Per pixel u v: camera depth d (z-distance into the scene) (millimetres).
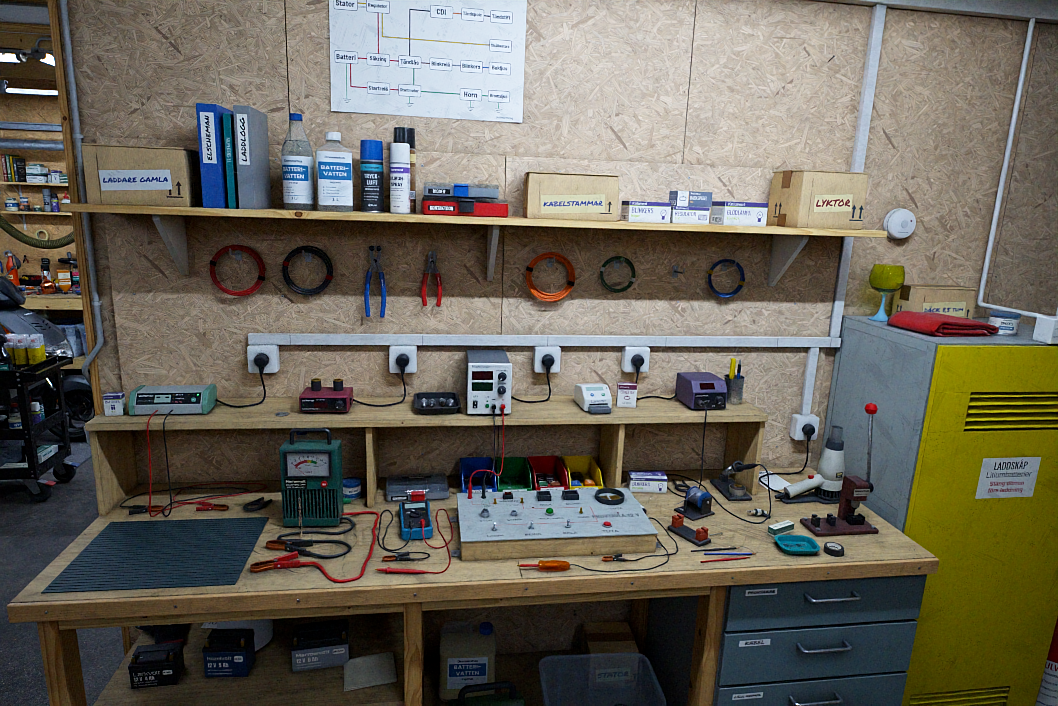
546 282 2111
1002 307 2240
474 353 2060
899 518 2008
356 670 1821
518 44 1945
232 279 1969
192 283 1955
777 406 2336
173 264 1935
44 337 4523
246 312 1997
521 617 2397
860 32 2088
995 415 1938
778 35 2053
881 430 2092
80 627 1523
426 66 1924
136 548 1687
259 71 1864
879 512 2100
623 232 2111
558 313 2141
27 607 1450
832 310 2282
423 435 2169
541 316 2135
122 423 1789
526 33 1945
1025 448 1965
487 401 1948
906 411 1982
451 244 2040
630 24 1981
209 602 1509
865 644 1849
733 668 1800
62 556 1642
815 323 2283
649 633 2378
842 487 1963
